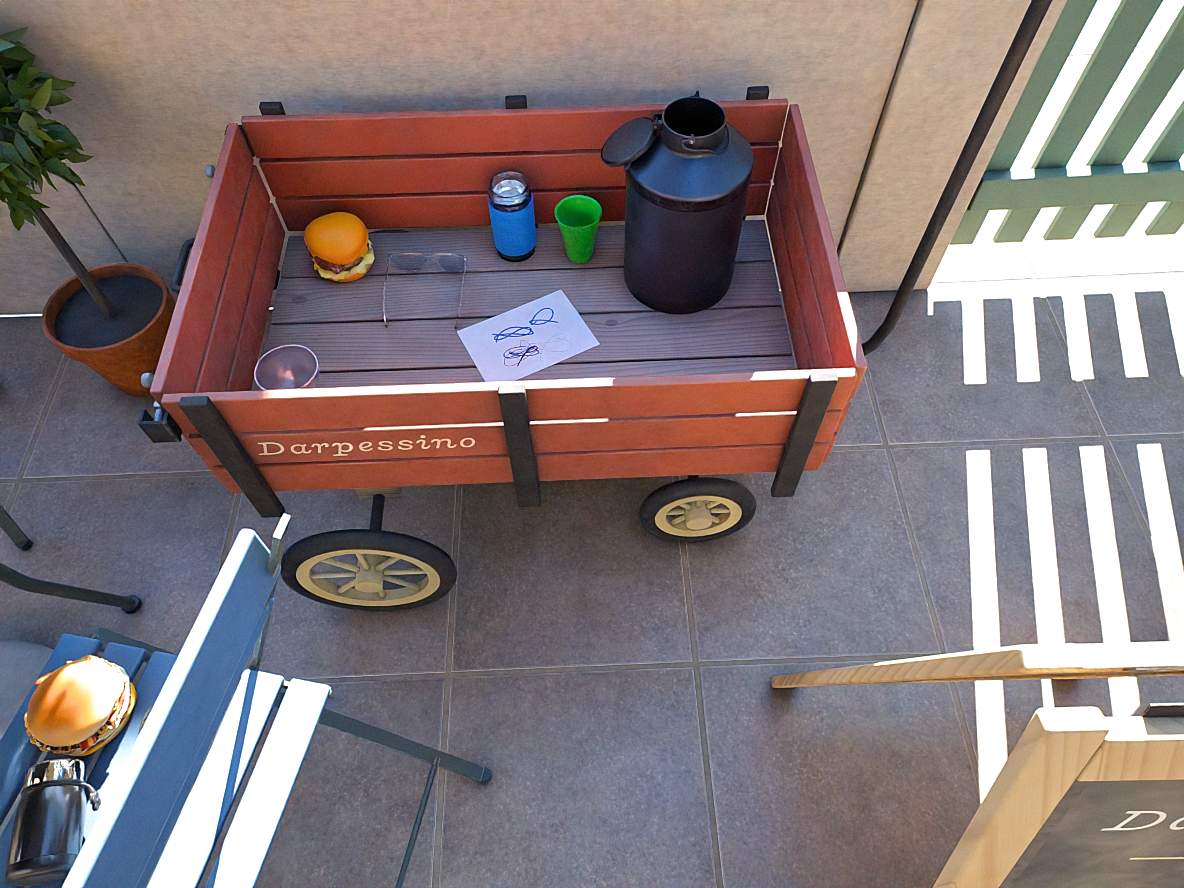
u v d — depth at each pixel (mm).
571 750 1456
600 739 1465
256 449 1215
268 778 1006
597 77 1531
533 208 1519
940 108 1594
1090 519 1683
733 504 1536
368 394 1117
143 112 1563
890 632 1562
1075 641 1551
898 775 1429
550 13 1429
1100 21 2571
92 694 1000
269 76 1509
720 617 1581
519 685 1517
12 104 1414
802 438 1215
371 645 1561
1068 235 1983
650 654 1545
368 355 1469
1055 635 1557
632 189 1346
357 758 1455
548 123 1444
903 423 1810
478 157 1498
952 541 1660
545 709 1494
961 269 2047
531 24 1444
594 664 1536
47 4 1397
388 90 1538
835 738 1462
